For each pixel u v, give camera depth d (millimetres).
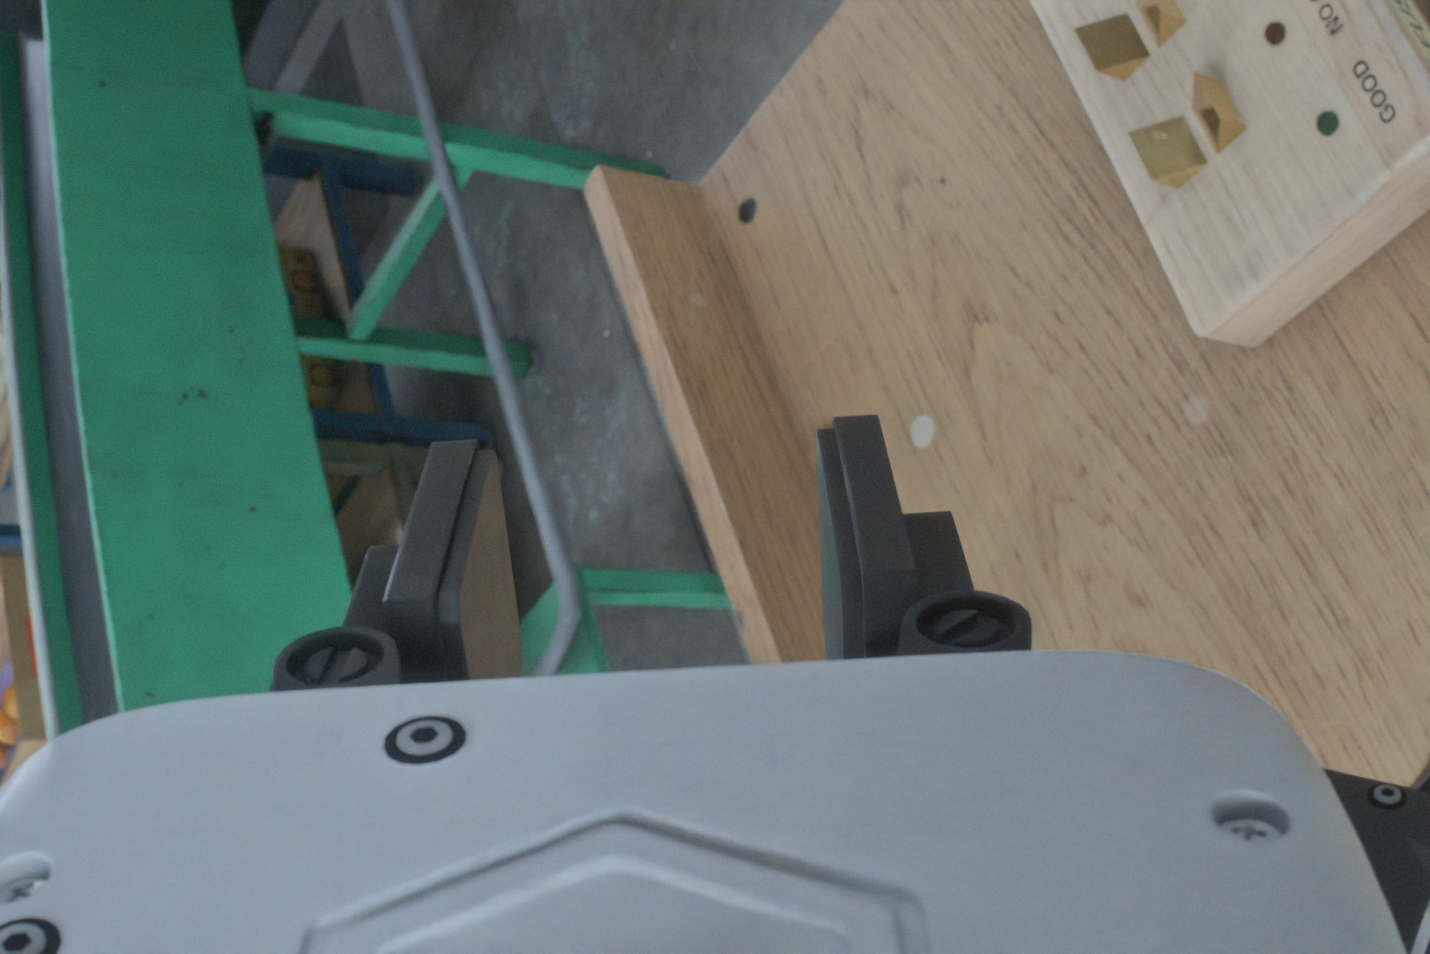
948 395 717
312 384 2772
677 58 2458
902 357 741
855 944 99
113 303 1758
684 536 2366
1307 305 573
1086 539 652
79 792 119
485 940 103
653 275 804
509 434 2763
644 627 2428
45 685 1941
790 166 811
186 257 1854
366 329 2500
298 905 105
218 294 1848
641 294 795
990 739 118
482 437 2784
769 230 820
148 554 1604
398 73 3203
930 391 726
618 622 2480
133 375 1719
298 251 2918
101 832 114
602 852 109
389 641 163
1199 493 610
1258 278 551
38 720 2137
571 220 2657
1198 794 112
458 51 3011
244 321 1846
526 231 2766
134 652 1533
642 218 826
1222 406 604
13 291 2248
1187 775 113
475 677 175
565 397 2635
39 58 2357
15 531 3581
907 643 157
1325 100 531
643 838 110
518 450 1884
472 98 2952
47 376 2143
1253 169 554
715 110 2375
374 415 2684
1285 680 574
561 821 112
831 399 776
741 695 125
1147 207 591
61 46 1938
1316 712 562
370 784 117
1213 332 571
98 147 1876
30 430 2136
